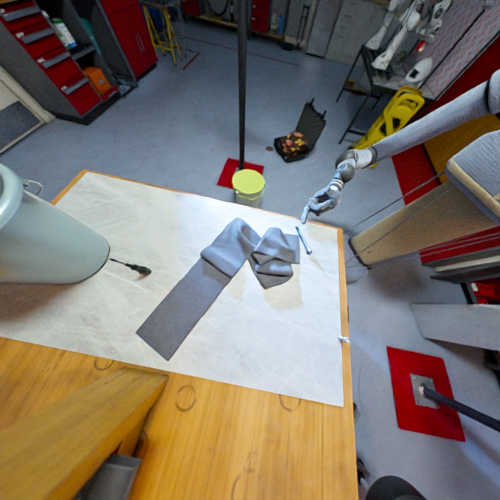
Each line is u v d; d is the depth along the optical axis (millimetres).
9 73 1564
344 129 2627
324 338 471
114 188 608
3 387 355
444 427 1097
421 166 2429
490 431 1127
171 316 446
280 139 2184
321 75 3466
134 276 483
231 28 4052
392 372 1202
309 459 362
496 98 479
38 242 315
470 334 1074
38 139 1782
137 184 628
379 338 1306
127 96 2319
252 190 1353
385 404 1123
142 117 2156
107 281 468
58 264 365
